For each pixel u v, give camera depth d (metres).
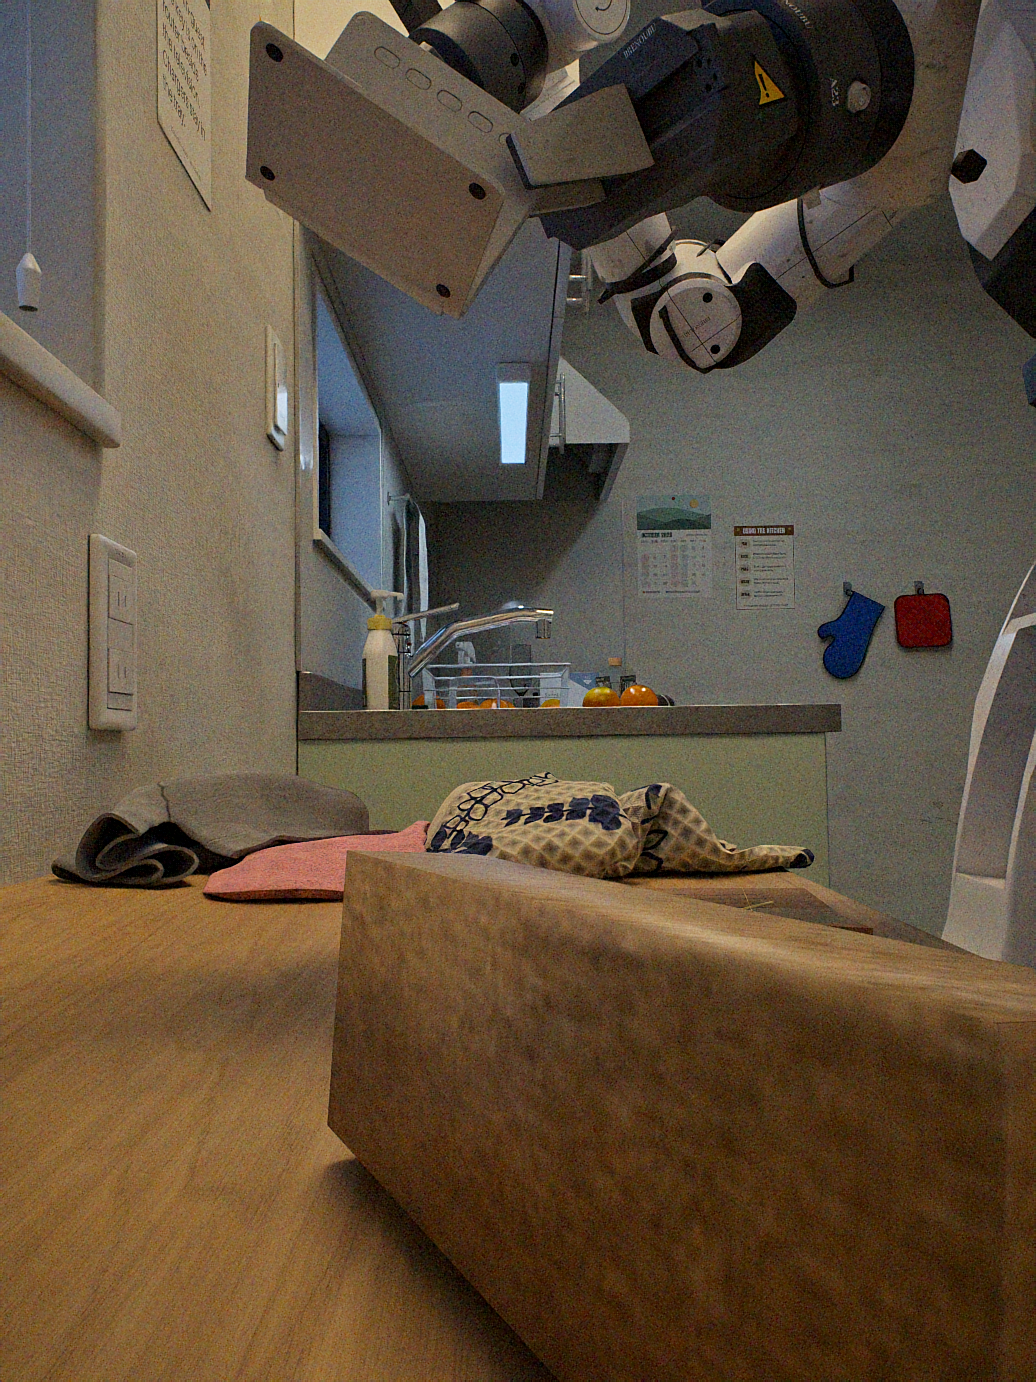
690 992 0.093
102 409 0.686
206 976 0.328
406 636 1.788
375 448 2.232
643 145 0.447
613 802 0.551
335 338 1.706
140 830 0.567
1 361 0.556
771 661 3.941
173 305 0.876
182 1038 0.258
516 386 2.067
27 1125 0.199
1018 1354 0.063
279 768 1.249
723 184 0.501
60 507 0.649
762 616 3.949
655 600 3.948
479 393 2.221
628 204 0.472
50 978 0.329
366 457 2.231
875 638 3.949
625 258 0.960
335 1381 0.117
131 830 0.575
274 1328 0.128
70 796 0.658
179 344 0.891
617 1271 0.099
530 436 2.534
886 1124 0.072
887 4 0.492
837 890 3.904
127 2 0.779
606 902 0.122
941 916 3.902
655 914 0.113
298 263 1.375
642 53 0.432
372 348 1.963
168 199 0.867
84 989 0.313
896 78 0.495
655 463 3.973
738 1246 0.084
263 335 1.200
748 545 3.960
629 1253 0.098
